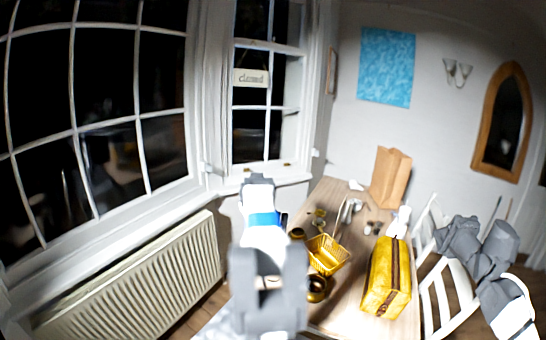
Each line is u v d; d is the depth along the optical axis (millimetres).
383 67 1470
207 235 1031
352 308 522
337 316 499
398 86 1451
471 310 314
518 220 955
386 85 1504
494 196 1147
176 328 883
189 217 1022
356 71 1640
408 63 1344
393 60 1405
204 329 425
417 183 1607
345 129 1852
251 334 174
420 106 1428
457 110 1241
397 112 1555
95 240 511
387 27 1365
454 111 1260
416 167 1581
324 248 811
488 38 842
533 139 745
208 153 1062
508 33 661
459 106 1221
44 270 261
